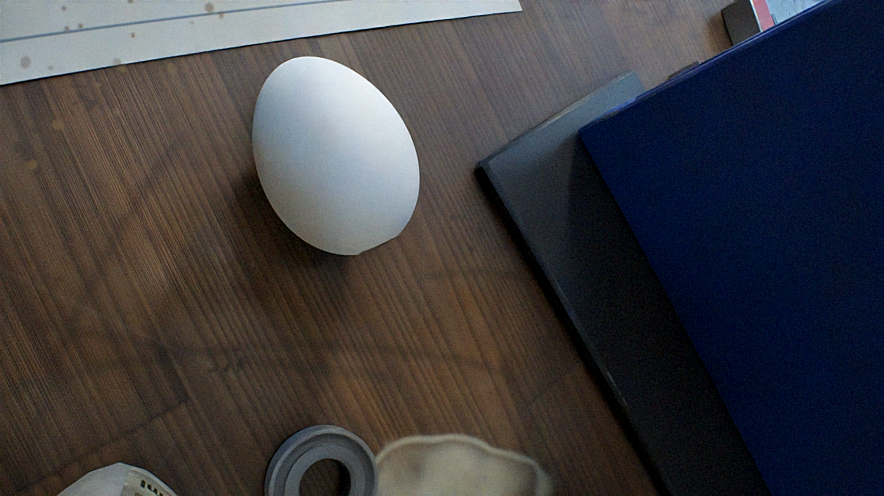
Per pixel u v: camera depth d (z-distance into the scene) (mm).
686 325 206
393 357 155
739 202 163
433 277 167
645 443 187
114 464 110
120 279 124
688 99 159
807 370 173
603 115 196
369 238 125
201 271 134
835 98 127
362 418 146
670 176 178
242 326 136
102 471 106
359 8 174
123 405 119
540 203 185
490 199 184
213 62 146
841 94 126
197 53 145
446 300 167
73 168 124
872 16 113
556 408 180
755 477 214
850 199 136
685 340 208
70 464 112
